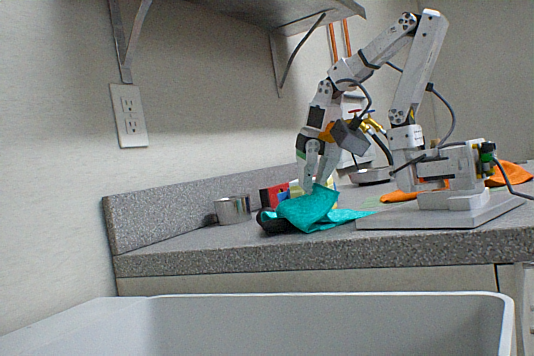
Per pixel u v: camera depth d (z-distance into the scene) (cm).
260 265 64.3
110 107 82.7
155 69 94.1
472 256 51.0
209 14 113.3
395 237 54.8
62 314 66.6
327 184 86.8
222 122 112.4
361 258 57.1
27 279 65.5
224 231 84.9
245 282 65.9
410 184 61.7
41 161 69.7
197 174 101.5
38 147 69.6
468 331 47.3
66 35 76.3
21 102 68.0
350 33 208.7
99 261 76.6
